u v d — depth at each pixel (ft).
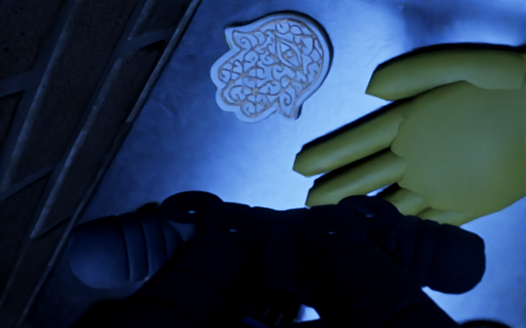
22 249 1.293
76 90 0.960
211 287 0.296
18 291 1.484
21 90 0.803
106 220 0.366
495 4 0.968
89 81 0.985
